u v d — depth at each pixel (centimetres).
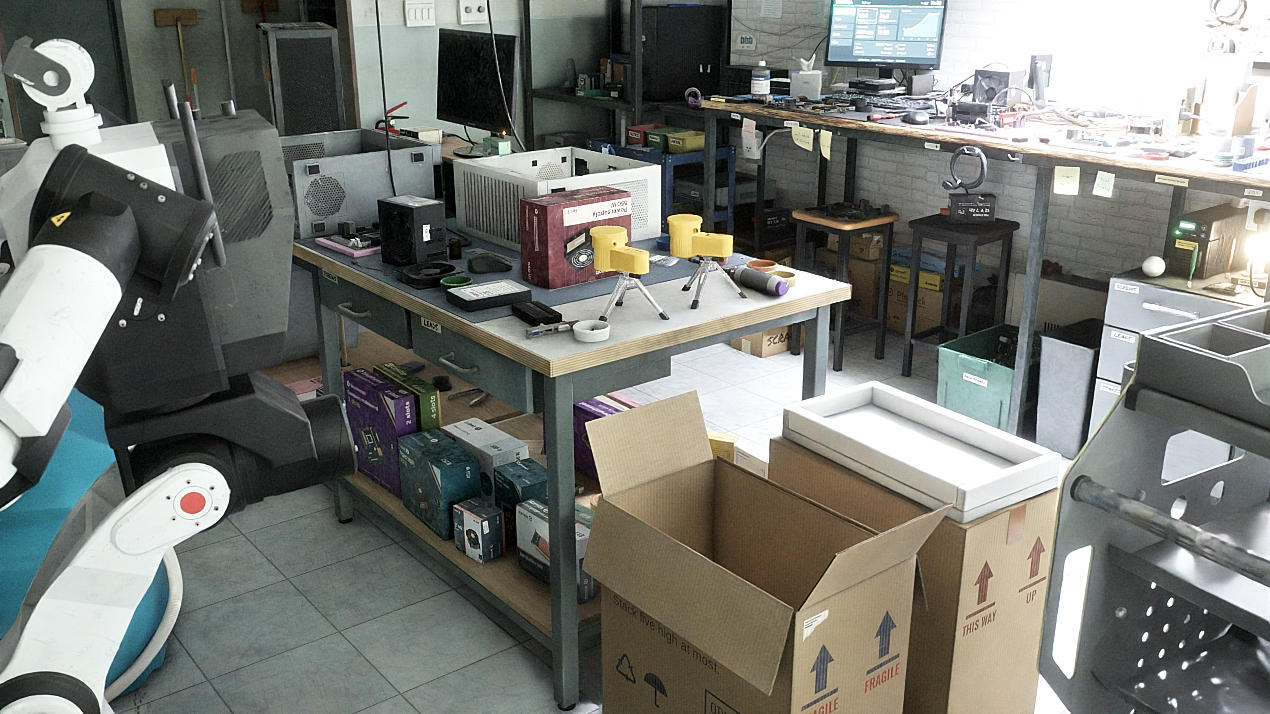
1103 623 151.5
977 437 222.7
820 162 502.1
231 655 253.2
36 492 218.9
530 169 309.1
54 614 139.8
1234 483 158.4
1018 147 335.3
